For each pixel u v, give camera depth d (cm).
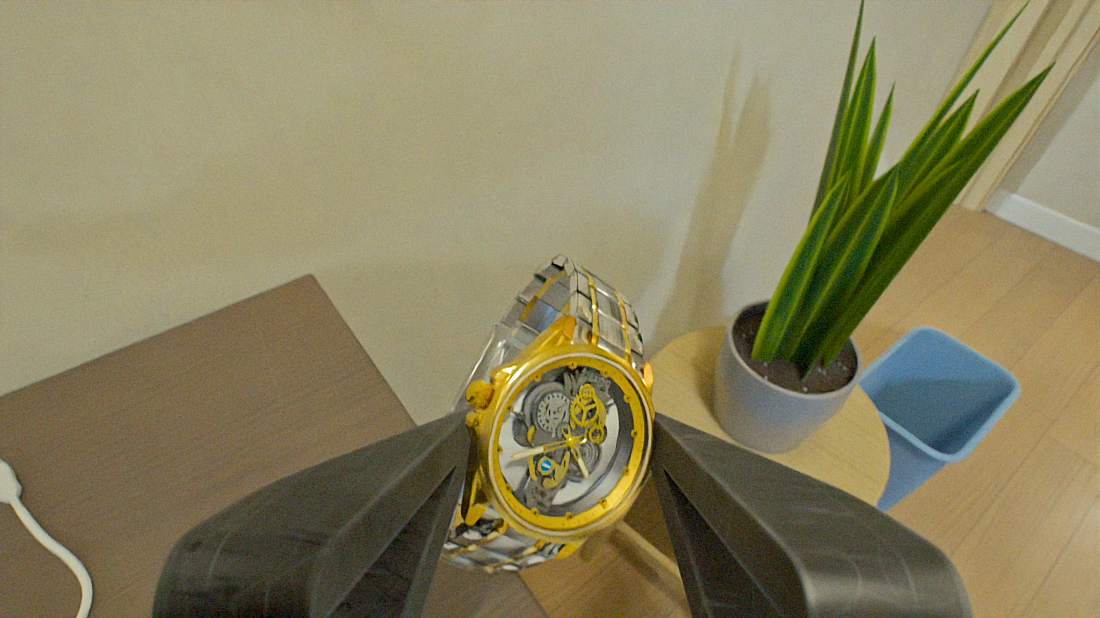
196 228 33.4
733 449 10.8
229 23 28.5
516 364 11.8
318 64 32.3
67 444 28.6
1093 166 160.5
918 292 156.7
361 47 33.2
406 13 33.7
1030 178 173.5
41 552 24.8
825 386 59.7
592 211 56.6
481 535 11.9
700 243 75.5
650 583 100.1
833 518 7.8
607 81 47.3
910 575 6.6
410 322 49.5
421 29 34.9
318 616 6.7
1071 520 110.0
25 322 30.7
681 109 55.9
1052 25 151.3
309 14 30.5
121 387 31.2
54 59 25.2
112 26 25.8
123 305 33.4
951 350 102.7
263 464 28.1
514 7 37.9
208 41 28.4
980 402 101.7
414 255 45.3
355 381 31.9
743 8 52.8
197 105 29.8
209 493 26.9
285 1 29.5
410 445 10.8
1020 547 106.0
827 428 70.1
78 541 25.2
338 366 32.6
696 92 55.8
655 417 13.3
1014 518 110.1
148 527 25.7
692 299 84.7
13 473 27.1
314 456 28.4
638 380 12.7
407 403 56.0
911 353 107.9
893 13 71.6
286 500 8.1
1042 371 137.1
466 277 50.6
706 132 61.0
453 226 46.1
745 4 52.6
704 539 11.1
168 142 29.9
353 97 34.7
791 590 6.8
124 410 30.2
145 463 28.0
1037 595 99.9
